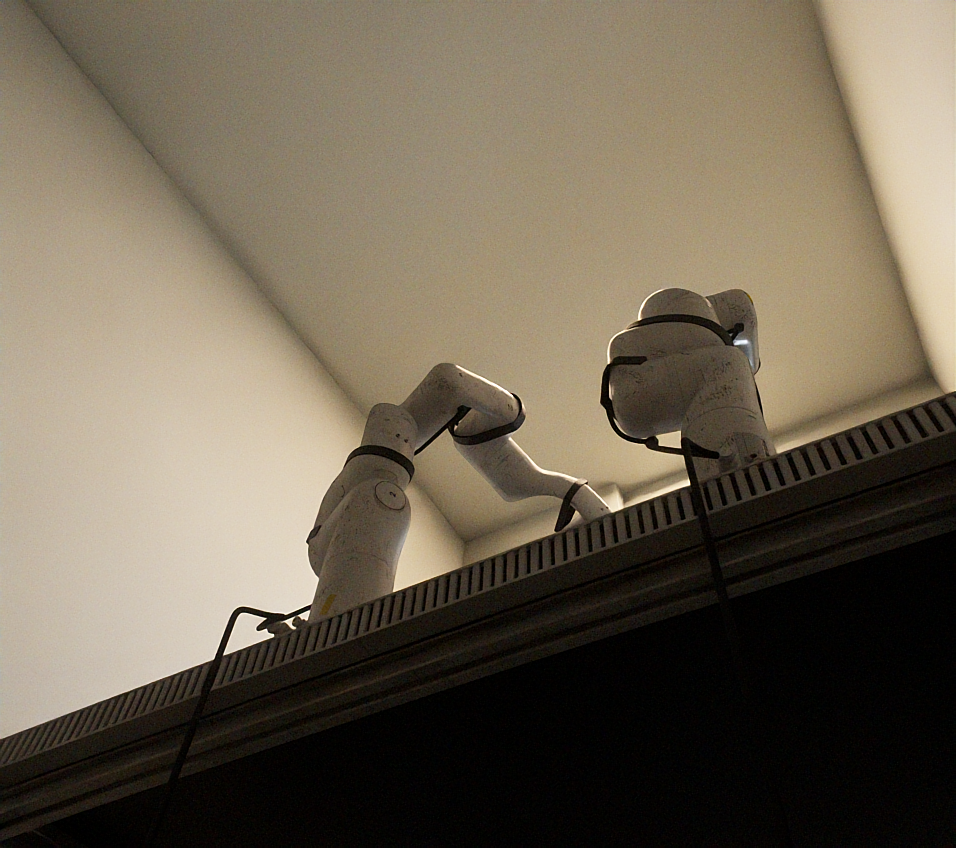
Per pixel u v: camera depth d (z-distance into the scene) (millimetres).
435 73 2136
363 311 2527
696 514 737
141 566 1671
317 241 2401
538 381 2662
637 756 967
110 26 2092
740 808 1022
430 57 2115
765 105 2170
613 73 2130
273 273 2461
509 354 2605
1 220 1711
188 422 1965
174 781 742
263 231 2387
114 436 1744
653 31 2074
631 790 1006
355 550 1079
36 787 981
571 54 2106
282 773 996
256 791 1018
